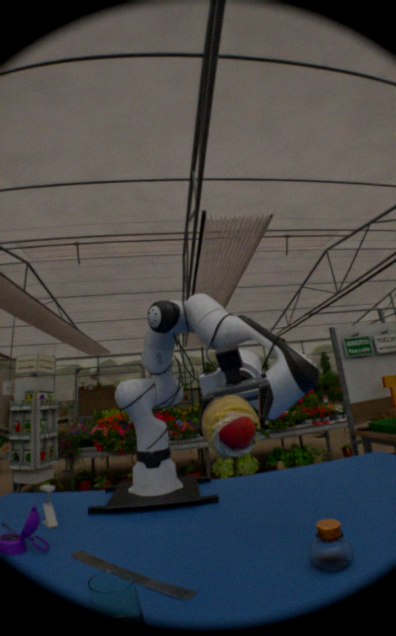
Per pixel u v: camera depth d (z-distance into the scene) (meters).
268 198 3.764
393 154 2.800
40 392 1.715
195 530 0.645
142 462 0.907
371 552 0.435
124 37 1.451
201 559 0.509
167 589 0.408
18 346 9.071
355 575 0.375
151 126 2.295
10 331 8.069
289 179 3.265
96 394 9.894
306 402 4.533
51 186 2.963
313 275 7.190
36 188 3.015
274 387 0.612
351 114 2.226
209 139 2.532
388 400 1.606
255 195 3.654
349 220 4.665
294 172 3.144
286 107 2.156
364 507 0.640
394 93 1.926
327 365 10.711
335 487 0.819
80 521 0.723
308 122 2.343
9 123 2.001
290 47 1.590
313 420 3.792
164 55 1.598
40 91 1.757
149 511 0.790
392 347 1.683
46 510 0.702
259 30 1.465
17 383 1.732
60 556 0.520
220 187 3.391
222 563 0.488
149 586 0.418
